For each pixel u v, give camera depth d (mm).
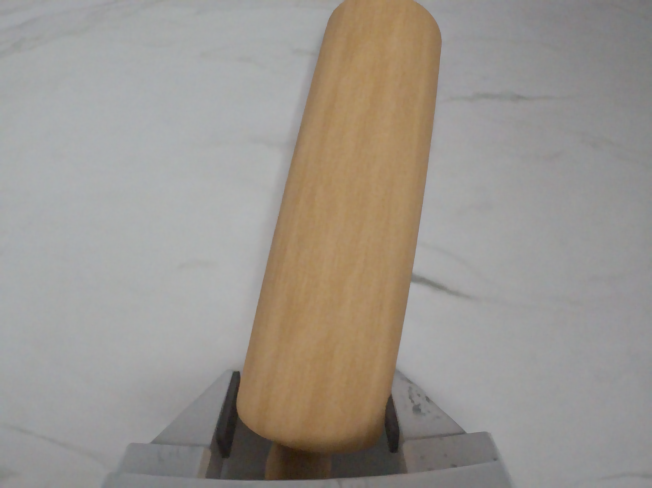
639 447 121
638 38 162
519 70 156
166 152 149
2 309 136
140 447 82
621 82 155
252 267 139
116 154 149
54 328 134
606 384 127
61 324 134
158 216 143
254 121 151
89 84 157
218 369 131
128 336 134
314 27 161
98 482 121
